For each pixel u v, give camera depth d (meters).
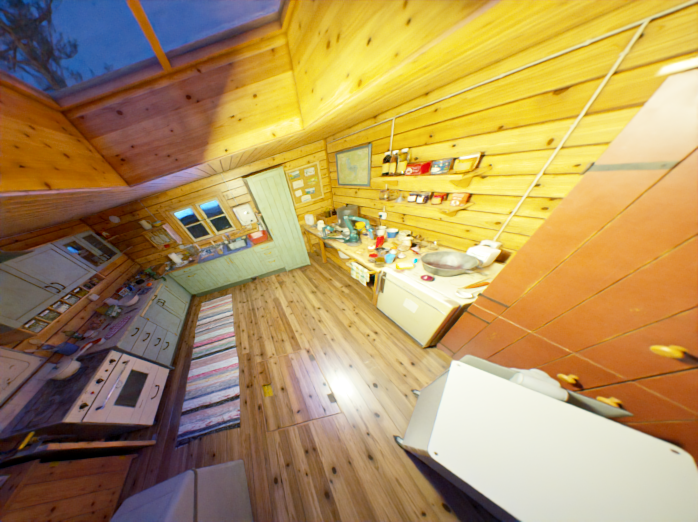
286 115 0.879
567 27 0.619
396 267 1.359
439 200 1.258
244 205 2.471
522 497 0.458
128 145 0.854
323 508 0.941
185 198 2.452
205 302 2.962
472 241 1.279
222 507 0.848
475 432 0.569
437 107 1.095
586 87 0.669
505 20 0.383
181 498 0.713
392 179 1.430
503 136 0.910
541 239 0.600
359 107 0.871
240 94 0.801
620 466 0.457
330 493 0.976
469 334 1.053
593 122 0.688
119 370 1.435
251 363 1.779
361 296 2.132
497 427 0.566
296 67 0.749
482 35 0.428
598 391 0.654
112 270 2.488
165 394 1.749
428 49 0.370
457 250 1.408
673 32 0.521
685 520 0.387
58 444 0.962
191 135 0.869
